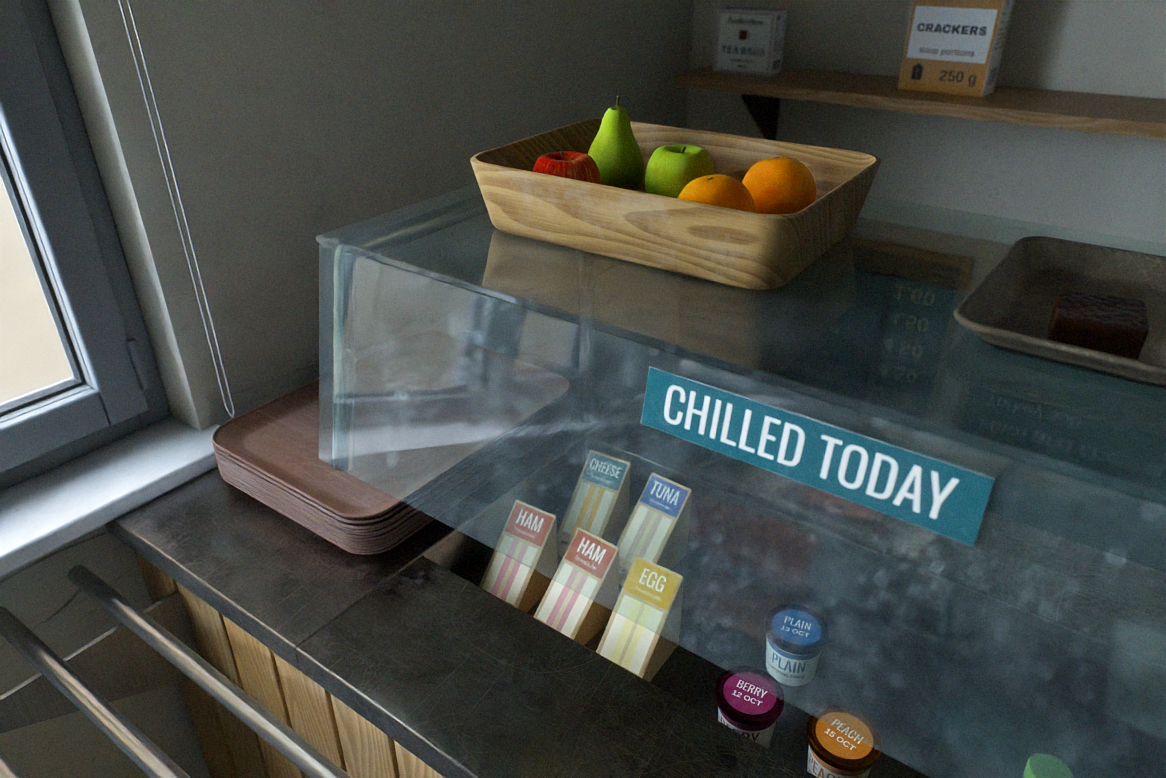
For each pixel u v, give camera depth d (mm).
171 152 1158
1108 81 1652
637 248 791
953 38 1638
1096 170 1722
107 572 1268
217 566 1092
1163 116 1481
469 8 1508
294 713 1106
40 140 1077
